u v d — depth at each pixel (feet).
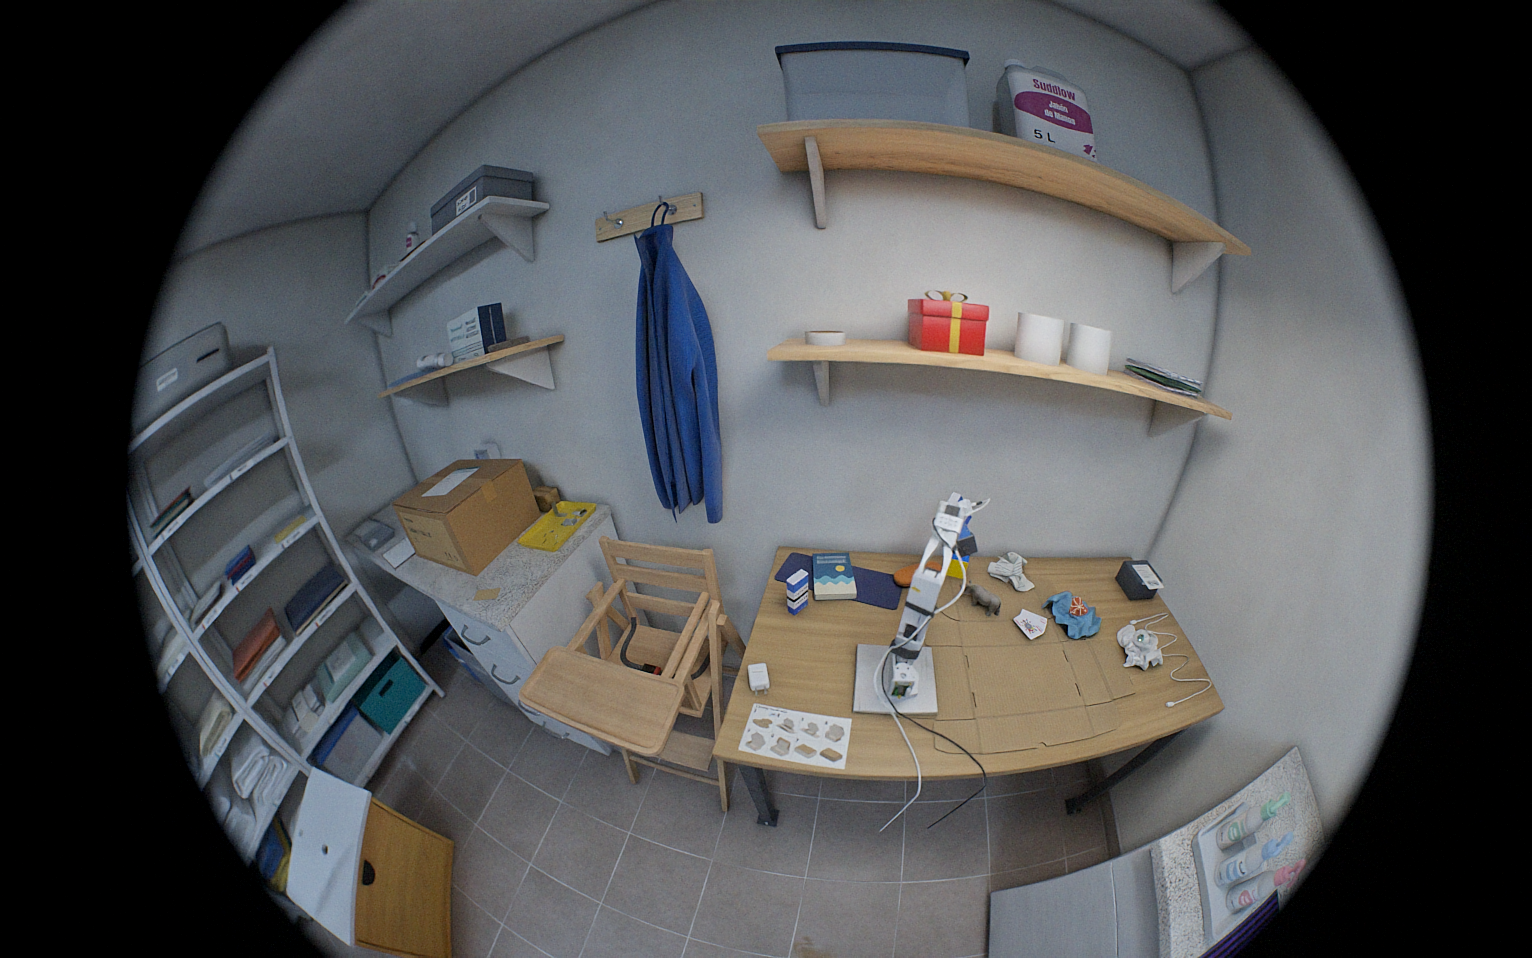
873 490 3.308
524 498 3.535
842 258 2.427
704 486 3.059
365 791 1.189
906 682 1.979
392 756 2.629
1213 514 1.944
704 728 4.348
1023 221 1.952
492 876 1.794
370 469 3.812
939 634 2.605
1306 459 0.753
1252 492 1.417
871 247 2.344
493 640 2.631
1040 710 1.839
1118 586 2.687
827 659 2.516
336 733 1.747
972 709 1.982
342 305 2.595
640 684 2.381
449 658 4.777
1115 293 1.975
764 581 4.086
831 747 1.894
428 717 3.563
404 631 4.329
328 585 2.411
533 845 2.409
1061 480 2.871
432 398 3.524
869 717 2.062
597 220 2.455
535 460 3.924
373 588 3.769
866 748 1.866
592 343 3.093
